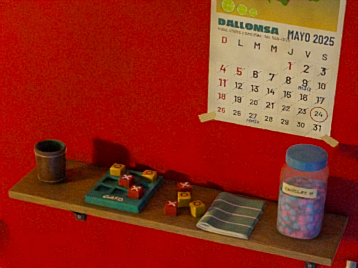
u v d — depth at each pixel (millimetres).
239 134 1946
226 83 1886
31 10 1908
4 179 2182
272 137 1930
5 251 2313
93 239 2214
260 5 1771
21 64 1988
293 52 1808
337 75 1814
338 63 1799
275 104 1883
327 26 1761
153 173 1997
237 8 1787
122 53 1910
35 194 1933
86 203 1921
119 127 2014
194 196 1996
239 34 1817
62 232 2227
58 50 1945
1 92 2043
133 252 2204
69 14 1890
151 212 1914
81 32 1907
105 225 2180
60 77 1981
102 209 1905
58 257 2277
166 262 2195
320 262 1831
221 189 2037
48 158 1931
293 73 1834
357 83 1813
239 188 2023
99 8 1865
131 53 1904
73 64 1955
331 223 1949
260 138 1939
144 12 1845
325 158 1799
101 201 1911
